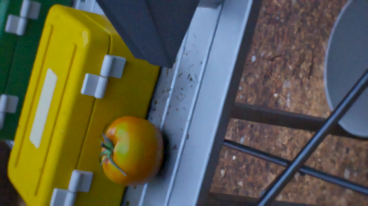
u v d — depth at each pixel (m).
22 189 1.054
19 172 1.071
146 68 0.997
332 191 1.900
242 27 0.879
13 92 1.253
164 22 0.094
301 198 1.986
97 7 1.187
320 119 1.651
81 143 0.992
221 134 0.897
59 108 0.994
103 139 1.002
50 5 1.246
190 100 0.942
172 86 0.982
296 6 2.114
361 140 1.701
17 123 1.265
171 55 0.099
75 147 0.991
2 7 1.227
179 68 0.972
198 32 0.949
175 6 0.096
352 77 1.596
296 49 2.089
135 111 1.007
